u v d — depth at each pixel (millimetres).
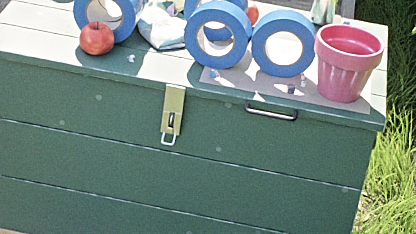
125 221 2306
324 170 2158
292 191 2196
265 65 2172
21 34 2201
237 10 2135
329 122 2100
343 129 2103
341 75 2072
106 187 2269
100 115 2179
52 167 2265
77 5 2176
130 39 2248
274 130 2130
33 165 2271
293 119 2056
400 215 2798
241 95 2096
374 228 2655
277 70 2175
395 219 2684
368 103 2135
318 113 2081
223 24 2124
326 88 2112
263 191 2208
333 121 2085
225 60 2162
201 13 2124
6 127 2233
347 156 2132
